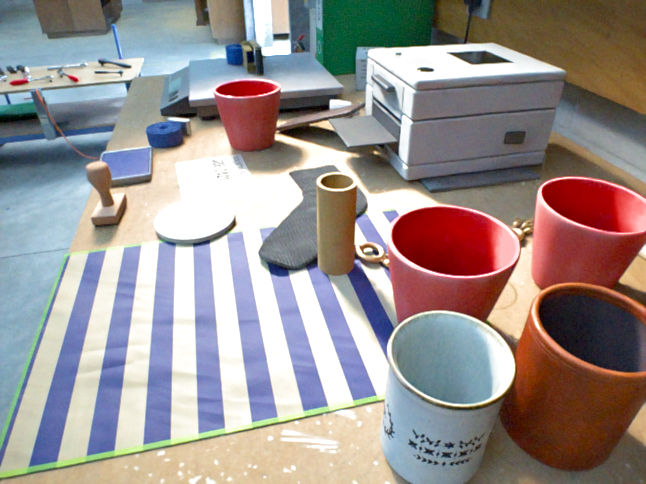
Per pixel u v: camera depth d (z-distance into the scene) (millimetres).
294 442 332
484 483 304
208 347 406
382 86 647
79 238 554
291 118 893
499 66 632
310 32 2702
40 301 1792
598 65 677
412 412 264
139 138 819
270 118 737
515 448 325
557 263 427
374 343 409
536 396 293
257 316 439
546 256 437
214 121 885
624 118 703
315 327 426
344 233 459
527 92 620
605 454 299
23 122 2795
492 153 663
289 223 566
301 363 391
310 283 478
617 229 455
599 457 298
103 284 480
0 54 5650
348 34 1099
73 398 362
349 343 409
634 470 308
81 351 403
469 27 999
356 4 1065
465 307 354
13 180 2681
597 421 273
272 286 475
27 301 1792
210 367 388
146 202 626
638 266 498
